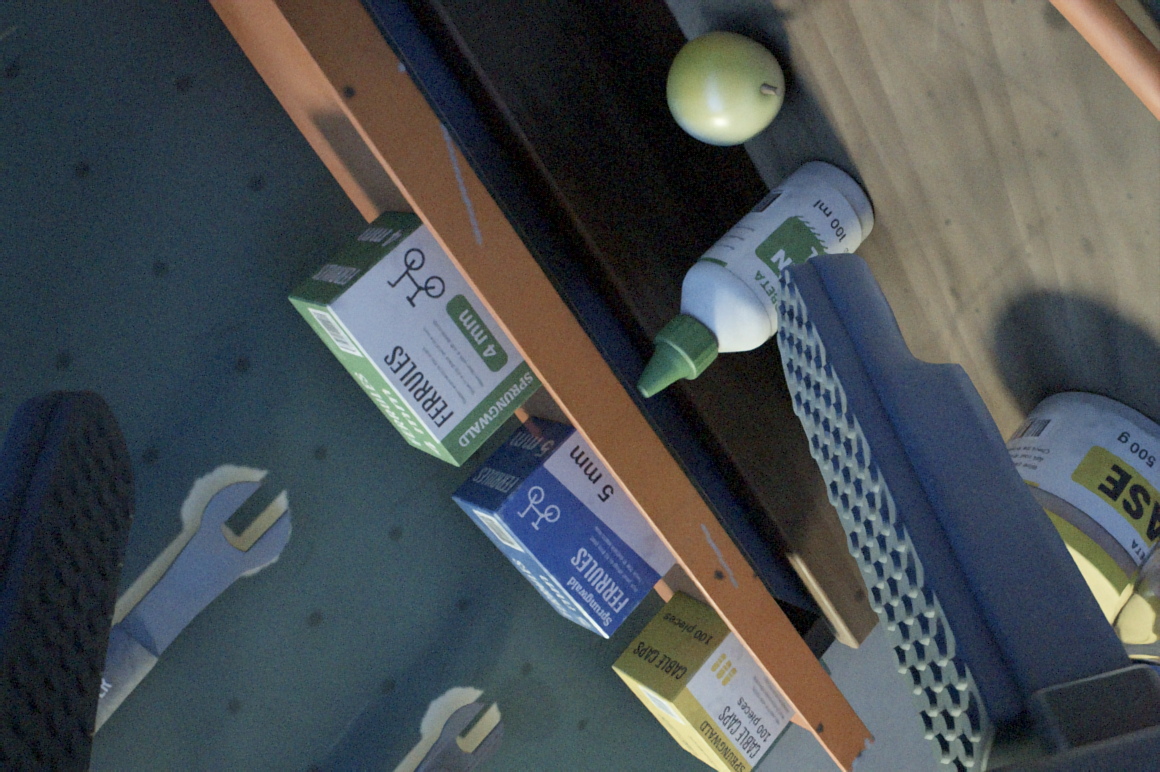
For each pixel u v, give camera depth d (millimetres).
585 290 519
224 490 384
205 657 400
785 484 603
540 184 464
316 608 432
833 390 122
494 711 507
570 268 510
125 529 122
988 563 99
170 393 369
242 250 377
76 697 100
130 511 123
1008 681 92
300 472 415
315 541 426
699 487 567
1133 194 357
